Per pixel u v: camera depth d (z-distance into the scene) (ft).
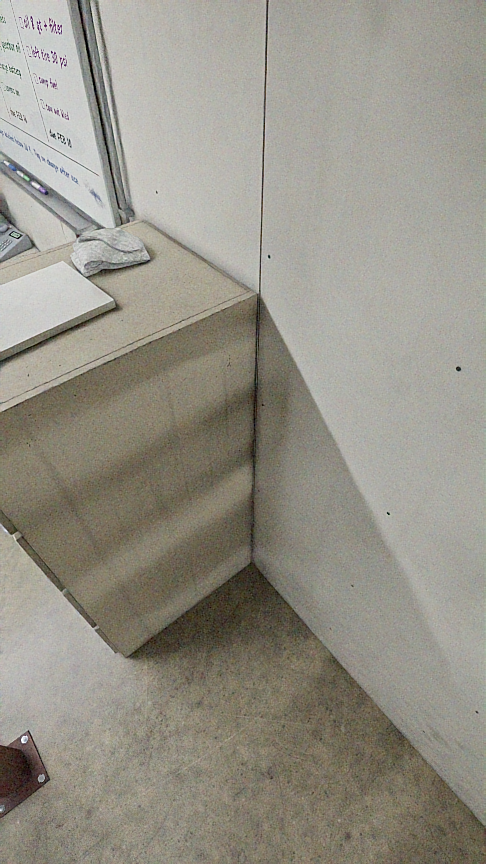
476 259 1.686
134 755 4.699
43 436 2.500
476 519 2.359
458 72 1.412
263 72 2.030
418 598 3.202
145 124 3.019
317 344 2.723
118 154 3.536
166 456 3.382
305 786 4.517
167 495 3.726
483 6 1.264
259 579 6.030
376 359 2.384
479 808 4.134
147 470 3.333
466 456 2.207
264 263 2.746
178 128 2.751
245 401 3.625
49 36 3.349
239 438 3.921
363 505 3.192
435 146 1.596
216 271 3.124
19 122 4.870
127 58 2.803
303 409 3.210
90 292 2.853
